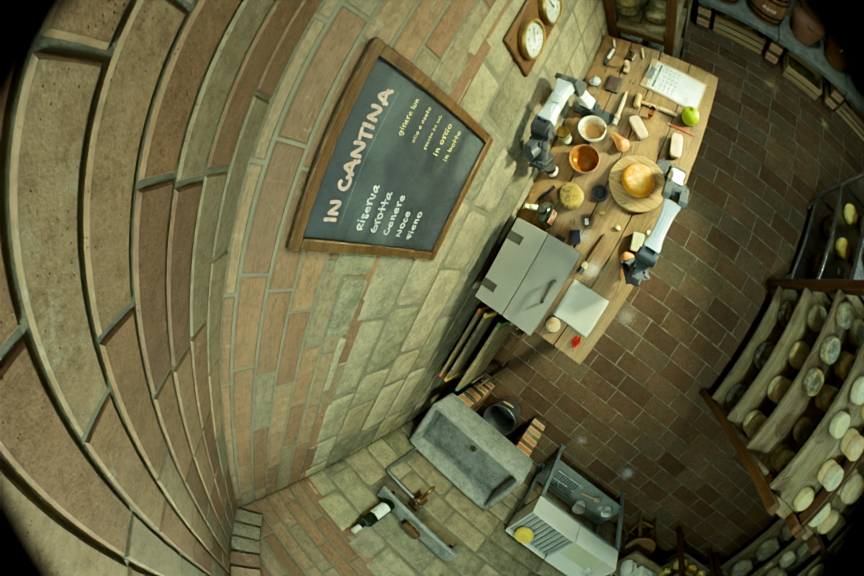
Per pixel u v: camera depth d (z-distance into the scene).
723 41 0.839
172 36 0.092
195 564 0.303
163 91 0.124
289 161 0.457
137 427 0.198
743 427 0.828
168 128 0.158
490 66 0.648
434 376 1.889
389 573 0.996
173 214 0.232
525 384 2.246
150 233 0.194
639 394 1.701
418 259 0.969
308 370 0.854
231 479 0.817
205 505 0.468
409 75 0.495
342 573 0.908
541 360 2.163
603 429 1.858
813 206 0.648
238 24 0.160
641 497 1.605
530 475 2.044
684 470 1.412
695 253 1.427
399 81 0.500
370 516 1.203
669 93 0.819
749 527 0.849
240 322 0.565
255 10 0.167
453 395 1.908
